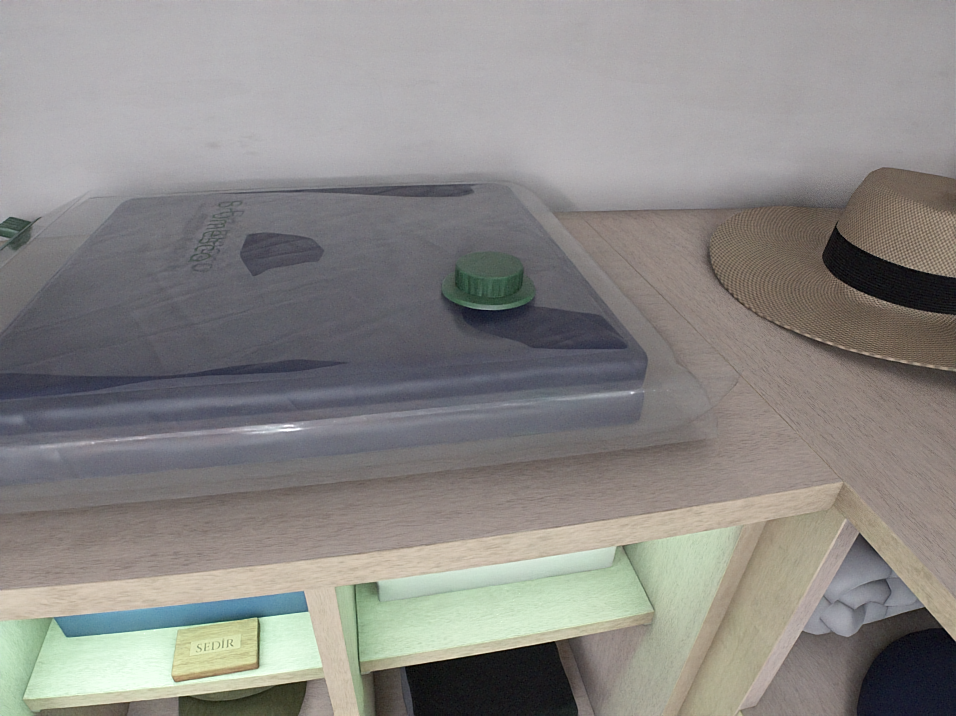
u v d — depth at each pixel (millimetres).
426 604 544
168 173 601
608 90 651
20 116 540
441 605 543
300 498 307
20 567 258
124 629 496
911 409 394
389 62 591
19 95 530
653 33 626
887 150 763
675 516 313
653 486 324
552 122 658
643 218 708
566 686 688
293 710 626
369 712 580
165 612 494
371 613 533
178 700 644
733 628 451
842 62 685
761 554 412
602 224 683
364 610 535
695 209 748
